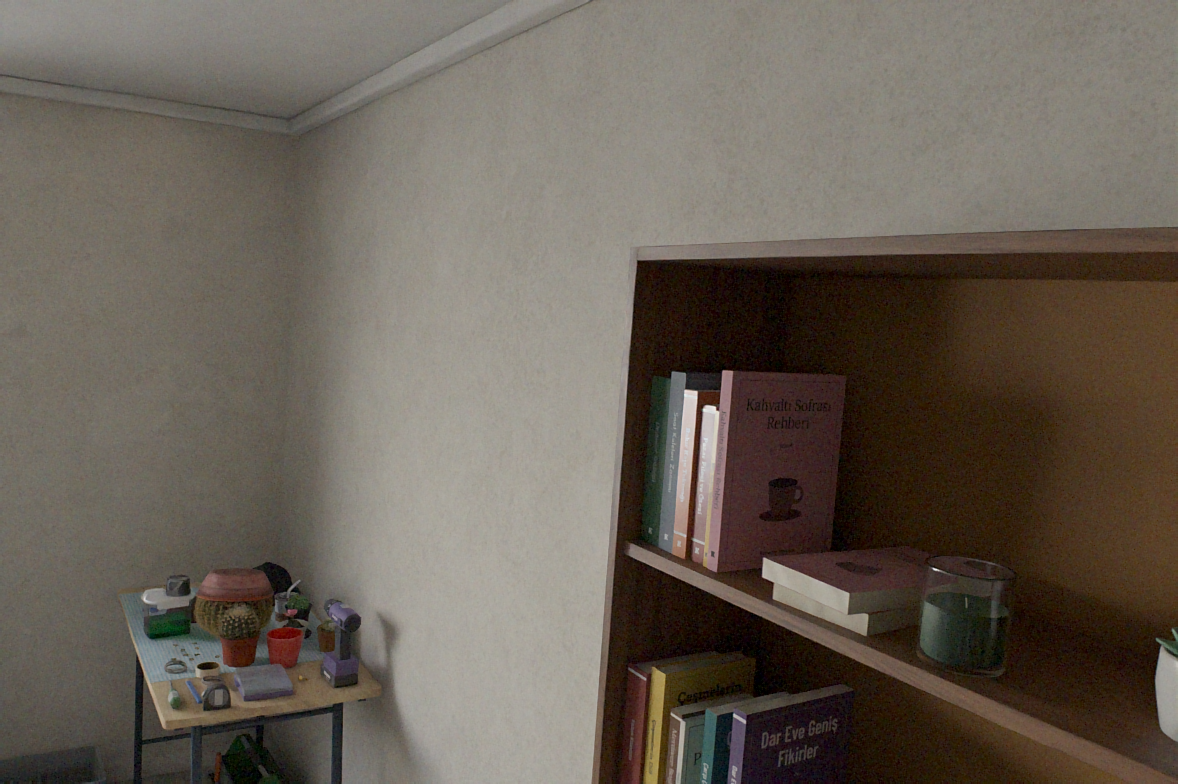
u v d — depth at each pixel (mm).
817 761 1133
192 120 3464
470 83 2321
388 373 2786
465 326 2327
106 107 3291
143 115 3373
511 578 2095
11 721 3349
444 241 2446
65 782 3457
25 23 2434
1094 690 803
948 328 1117
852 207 1269
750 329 1305
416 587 2570
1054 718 738
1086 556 968
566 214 1915
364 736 2910
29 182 3203
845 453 1249
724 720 1108
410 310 2644
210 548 3667
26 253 3223
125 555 3503
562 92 1936
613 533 1226
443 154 2459
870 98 1245
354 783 2986
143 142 3384
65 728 3450
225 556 3701
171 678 2664
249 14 2257
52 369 3306
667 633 1284
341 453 3156
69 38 2567
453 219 2398
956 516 1103
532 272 2035
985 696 776
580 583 1846
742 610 1355
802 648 1311
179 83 3084
